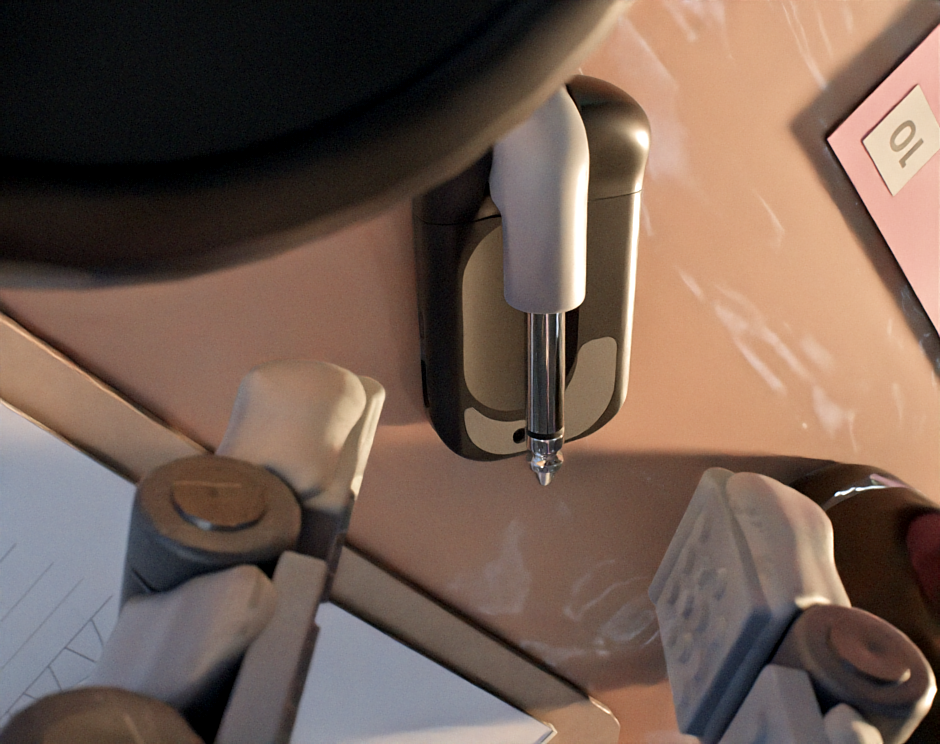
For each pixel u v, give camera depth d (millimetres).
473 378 174
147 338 159
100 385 156
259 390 95
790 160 194
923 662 87
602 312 177
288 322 168
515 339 174
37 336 151
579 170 148
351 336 173
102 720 59
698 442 216
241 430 91
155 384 163
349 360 175
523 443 184
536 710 226
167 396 165
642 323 196
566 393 183
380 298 172
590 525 213
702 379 209
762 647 90
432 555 200
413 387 182
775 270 204
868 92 195
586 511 211
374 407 101
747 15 177
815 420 227
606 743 241
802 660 84
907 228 212
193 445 167
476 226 160
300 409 93
